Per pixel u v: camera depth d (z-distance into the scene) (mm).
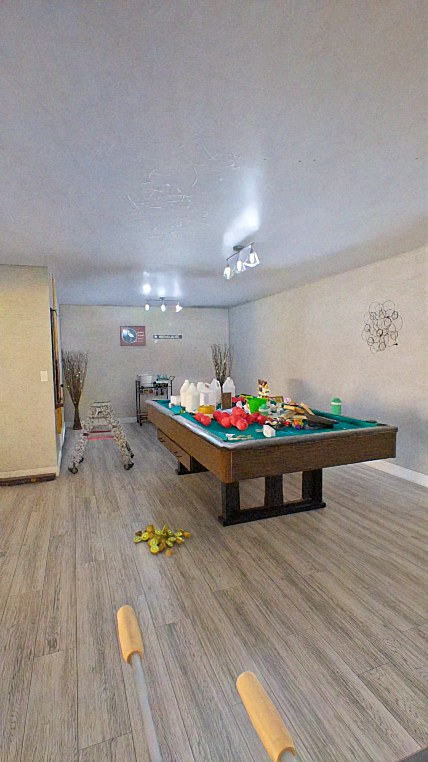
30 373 4071
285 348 6003
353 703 1409
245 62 1273
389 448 2704
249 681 538
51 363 4138
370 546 2556
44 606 2002
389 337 4013
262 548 2563
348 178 2147
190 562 2407
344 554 2463
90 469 4450
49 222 2751
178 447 3202
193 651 1678
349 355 4611
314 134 1706
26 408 4077
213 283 5255
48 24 1108
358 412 4505
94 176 2064
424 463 3667
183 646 1709
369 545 2570
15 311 3987
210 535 2764
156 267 4233
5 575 2296
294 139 1744
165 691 1478
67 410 7099
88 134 1670
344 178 2147
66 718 1371
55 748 1264
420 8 1077
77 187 2193
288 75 1337
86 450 5362
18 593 2117
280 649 1679
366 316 4315
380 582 2153
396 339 3926
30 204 2419
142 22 1109
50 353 4129
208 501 3408
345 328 4658
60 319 6967
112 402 7379
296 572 2272
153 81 1354
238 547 2583
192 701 1433
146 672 1570
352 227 2999
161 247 3454
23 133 1650
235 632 1789
